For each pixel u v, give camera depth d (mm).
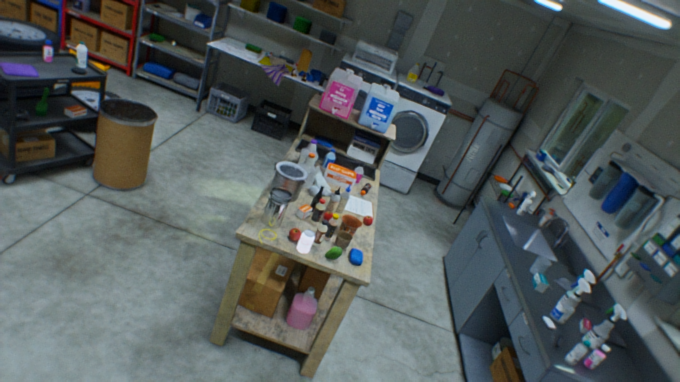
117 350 2382
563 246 3559
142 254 3046
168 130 4718
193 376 2413
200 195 3903
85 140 3697
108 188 3522
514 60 5312
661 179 2811
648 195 2722
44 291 2527
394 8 5209
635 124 3295
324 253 2313
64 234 2945
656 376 2330
